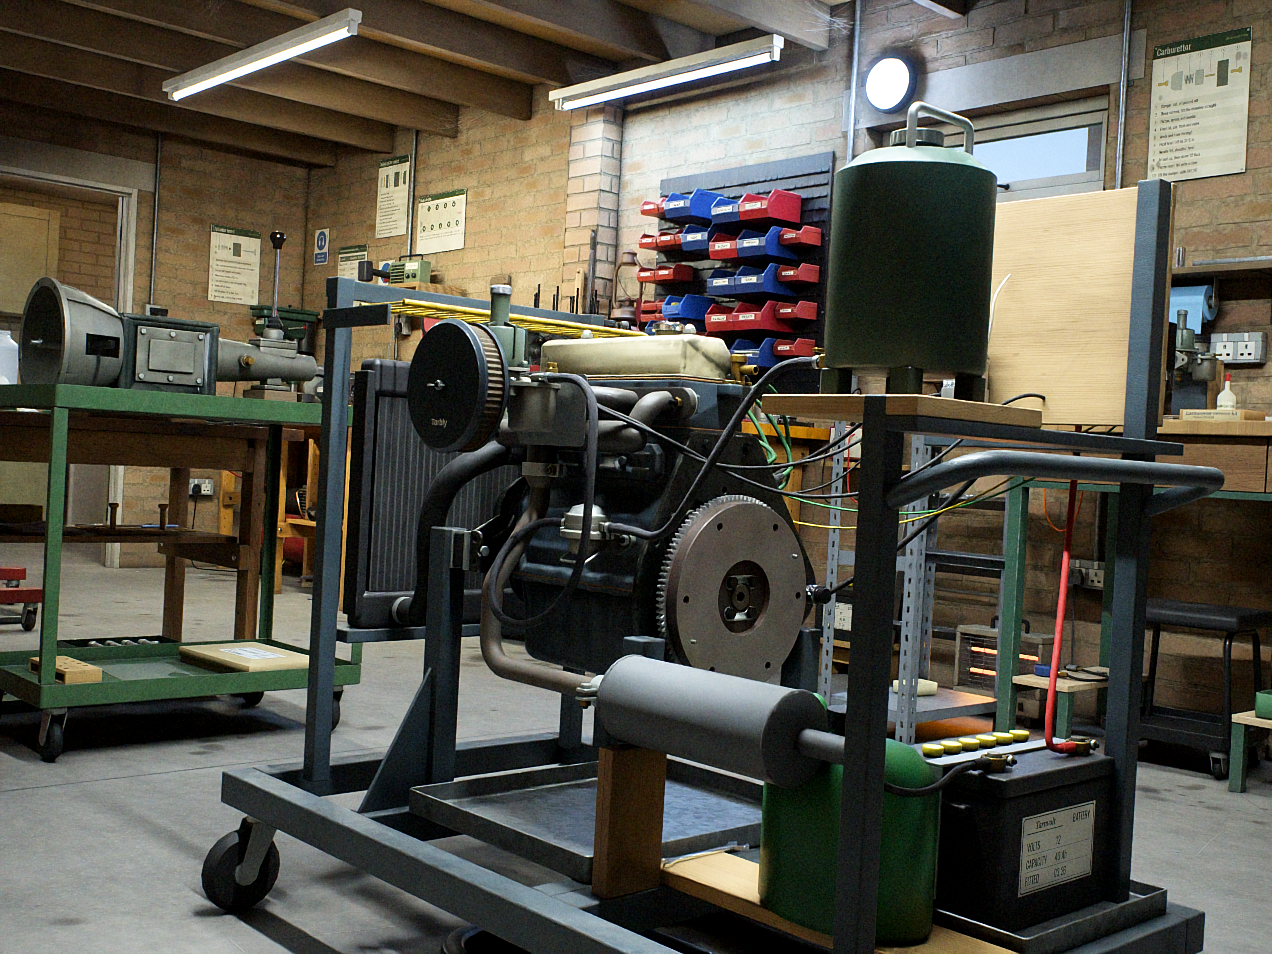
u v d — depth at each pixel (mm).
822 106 5144
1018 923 1551
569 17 5058
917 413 1298
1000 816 1523
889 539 1335
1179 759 3703
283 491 6526
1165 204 1674
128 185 7302
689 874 1680
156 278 7429
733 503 1810
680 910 1705
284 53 5304
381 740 3392
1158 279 1671
